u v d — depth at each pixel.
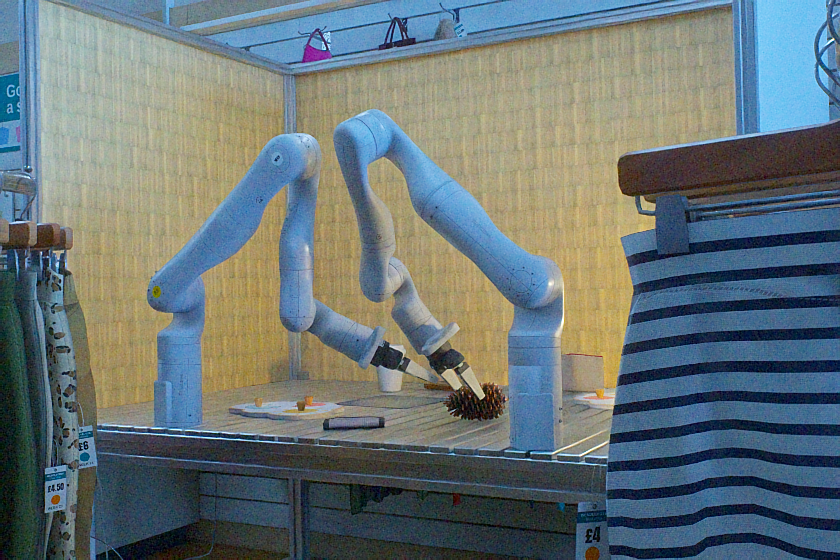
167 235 2.599
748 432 0.639
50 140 2.267
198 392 2.030
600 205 2.597
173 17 4.183
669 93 2.509
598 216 2.599
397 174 2.907
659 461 0.670
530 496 1.595
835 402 0.610
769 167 0.634
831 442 0.612
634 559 0.679
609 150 2.586
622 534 0.685
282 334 3.038
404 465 1.713
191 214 2.685
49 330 1.234
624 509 0.685
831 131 0.613
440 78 2.838
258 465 1.878
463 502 3.501
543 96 2.680
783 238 0.629
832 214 0.614
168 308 1.999
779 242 0.631
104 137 2.414
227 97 2.838
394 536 3.639
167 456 2.001
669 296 0.672
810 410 0.618
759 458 0.636
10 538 1.125
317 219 3.048
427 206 1.684
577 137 2.630
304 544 3.011
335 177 3.016
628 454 0.683
